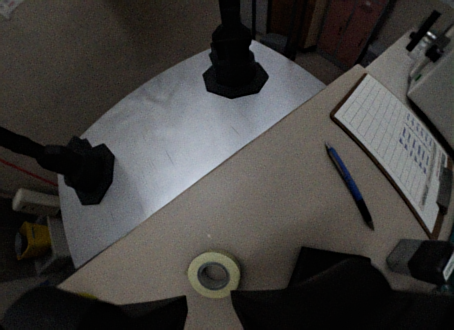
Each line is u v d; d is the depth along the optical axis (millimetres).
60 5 261
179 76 489
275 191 175
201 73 480
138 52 752
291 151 190
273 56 488
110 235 316
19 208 546
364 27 852
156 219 176
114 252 162
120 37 597
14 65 266
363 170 169
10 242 568
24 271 556
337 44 1255
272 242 155
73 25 370
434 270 53
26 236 659
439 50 98
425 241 84
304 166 181
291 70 452
